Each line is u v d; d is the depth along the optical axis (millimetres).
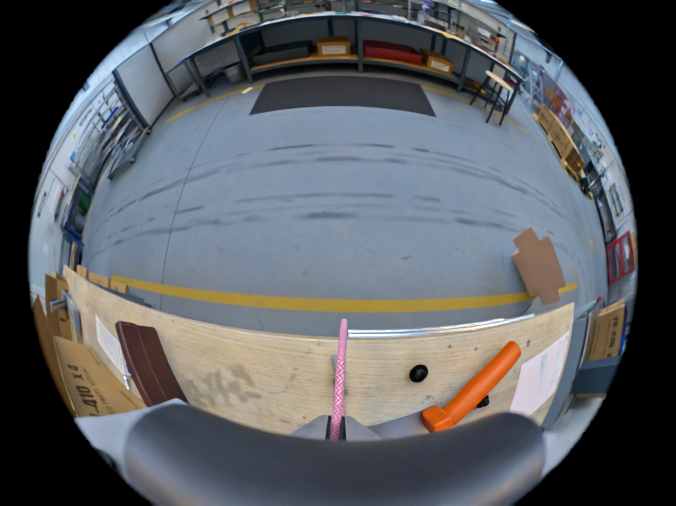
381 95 1491
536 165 1324
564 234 1130
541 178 1283
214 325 249
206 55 1006
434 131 1381
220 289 1167
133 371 136
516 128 1464
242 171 1350
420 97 1491
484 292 1090
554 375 167
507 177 1275
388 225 1209
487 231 1176
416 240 1183
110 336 230
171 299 1165
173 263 1222
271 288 1157
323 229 1220
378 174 1290
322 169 1314
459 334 221
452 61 1479
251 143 1412
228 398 213
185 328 235
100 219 1468
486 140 1371
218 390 215
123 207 1421
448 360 214
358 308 1114
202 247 1234
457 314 1074
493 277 1106
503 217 1194
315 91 1537
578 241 1091
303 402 212
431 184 1263
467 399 166
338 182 1286
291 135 1404
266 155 1370
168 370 211
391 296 1120
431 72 1405
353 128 1395
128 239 1311
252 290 1159
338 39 1295
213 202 1306
